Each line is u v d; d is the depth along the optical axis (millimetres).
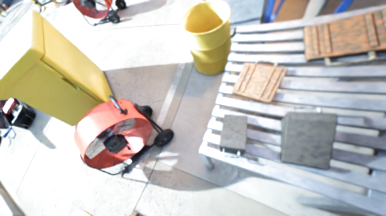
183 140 1672
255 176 1219
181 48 2069
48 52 1526
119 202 1801
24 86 1666
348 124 703
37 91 1748
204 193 1385
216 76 1695
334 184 1012
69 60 1827
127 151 1866
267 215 1105
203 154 1003
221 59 1524
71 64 1809
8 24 7987
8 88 1621
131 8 2949
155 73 2163
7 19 8677
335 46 795
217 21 1516
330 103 750
